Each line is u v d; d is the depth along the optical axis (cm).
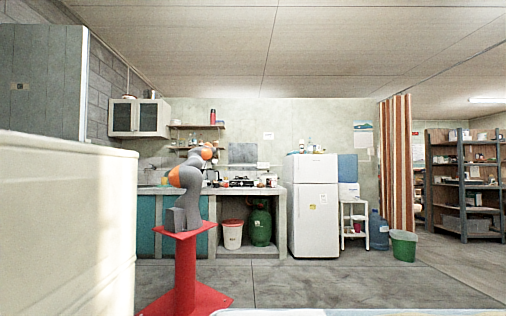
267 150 240.5
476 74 284.2
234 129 241.6
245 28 192.6
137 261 178.5
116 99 215.8
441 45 218.1
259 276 154.2
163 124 220.0
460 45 217.9
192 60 249.6
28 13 136.1
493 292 134.9
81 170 21.2
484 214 263.5
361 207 237.6
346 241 229.5
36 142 16.6
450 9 169.0
